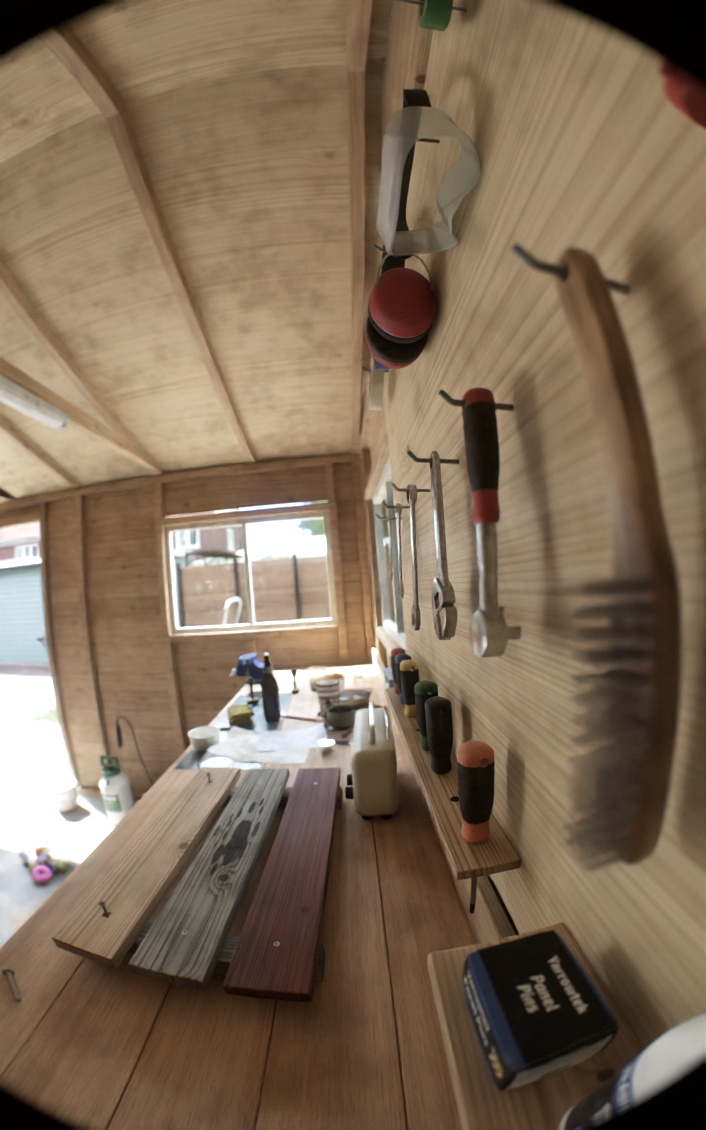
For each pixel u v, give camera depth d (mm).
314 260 1024
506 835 301
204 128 562
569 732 210
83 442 1754
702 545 110
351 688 1444
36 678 5534
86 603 2132
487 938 301
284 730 1155
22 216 636
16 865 1260
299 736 1098
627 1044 60
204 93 459
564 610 218
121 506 2168
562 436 200
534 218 164
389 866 516
